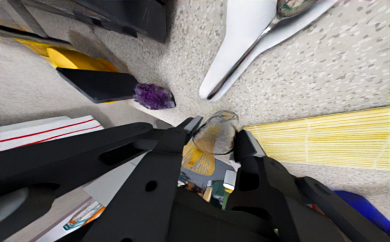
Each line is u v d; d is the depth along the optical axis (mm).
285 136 119
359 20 55
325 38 63
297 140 117
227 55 87
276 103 103
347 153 101
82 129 431
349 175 126
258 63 87
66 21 151
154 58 129
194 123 61
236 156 63
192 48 101
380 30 54
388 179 108
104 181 788
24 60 256
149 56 130
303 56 72
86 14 67
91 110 462
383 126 75
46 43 100
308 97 88
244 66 87
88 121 436
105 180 796
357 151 96
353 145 94
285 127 109
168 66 128
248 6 63
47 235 1220
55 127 354
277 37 68
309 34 65
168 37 104
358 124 80
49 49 135
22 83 275
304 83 83
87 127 439
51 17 159
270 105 107
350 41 60
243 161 55
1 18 207
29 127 301
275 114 112
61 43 107
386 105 72
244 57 76
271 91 97
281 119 113
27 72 270
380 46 57
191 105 162
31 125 317
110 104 518
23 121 319
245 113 128
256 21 67
